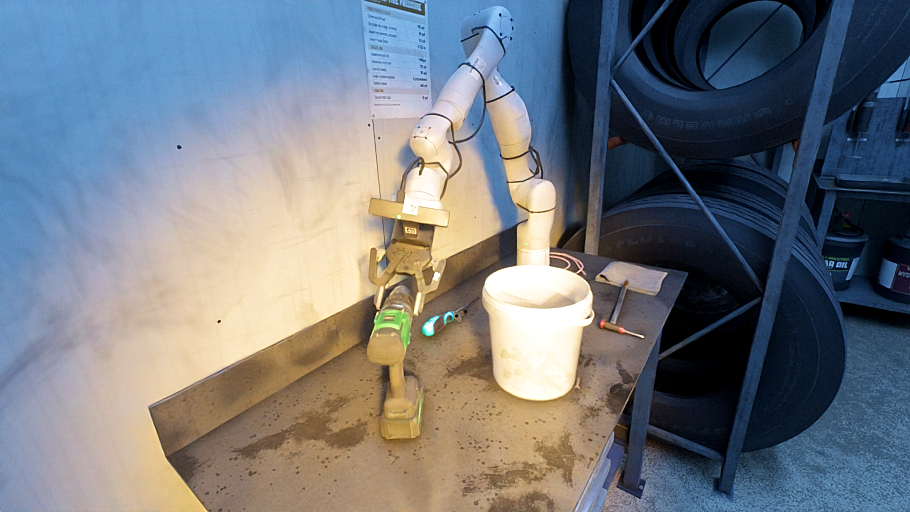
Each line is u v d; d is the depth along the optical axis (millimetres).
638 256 1517
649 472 1612
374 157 943
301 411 745
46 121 505
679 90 1424
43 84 497
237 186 704
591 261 1401
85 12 516
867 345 2374
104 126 550
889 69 1104
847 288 2669
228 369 713
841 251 2552
